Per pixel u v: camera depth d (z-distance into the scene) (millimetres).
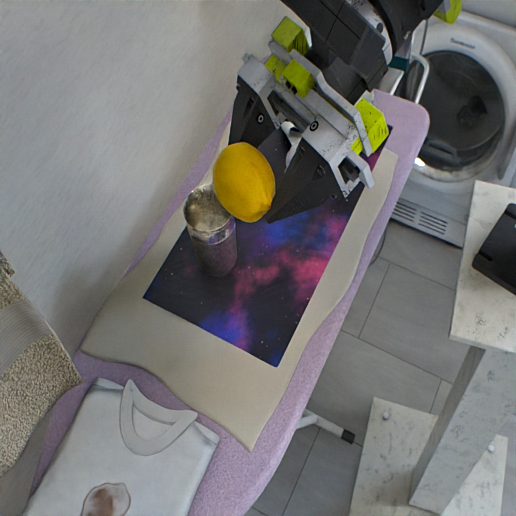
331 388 1701
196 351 732
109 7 656
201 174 856
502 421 1048
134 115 765
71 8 605
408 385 1693
